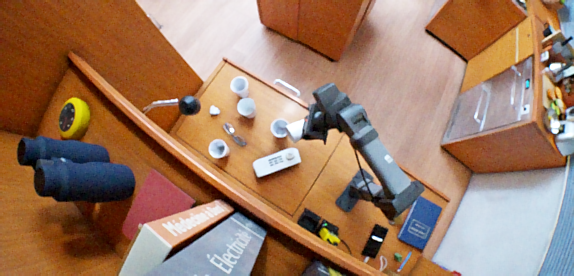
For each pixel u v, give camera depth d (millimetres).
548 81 770
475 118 1281
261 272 294
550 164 809
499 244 990
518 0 970
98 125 334
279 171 913
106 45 435
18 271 109
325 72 1841
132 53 532
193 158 310
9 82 220
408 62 1862
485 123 1189
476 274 1025
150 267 121
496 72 1257
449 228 1590
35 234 176
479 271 1017
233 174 911
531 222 818
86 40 371
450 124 1672
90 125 334
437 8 1661
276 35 1907
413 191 447
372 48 1884
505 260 866
